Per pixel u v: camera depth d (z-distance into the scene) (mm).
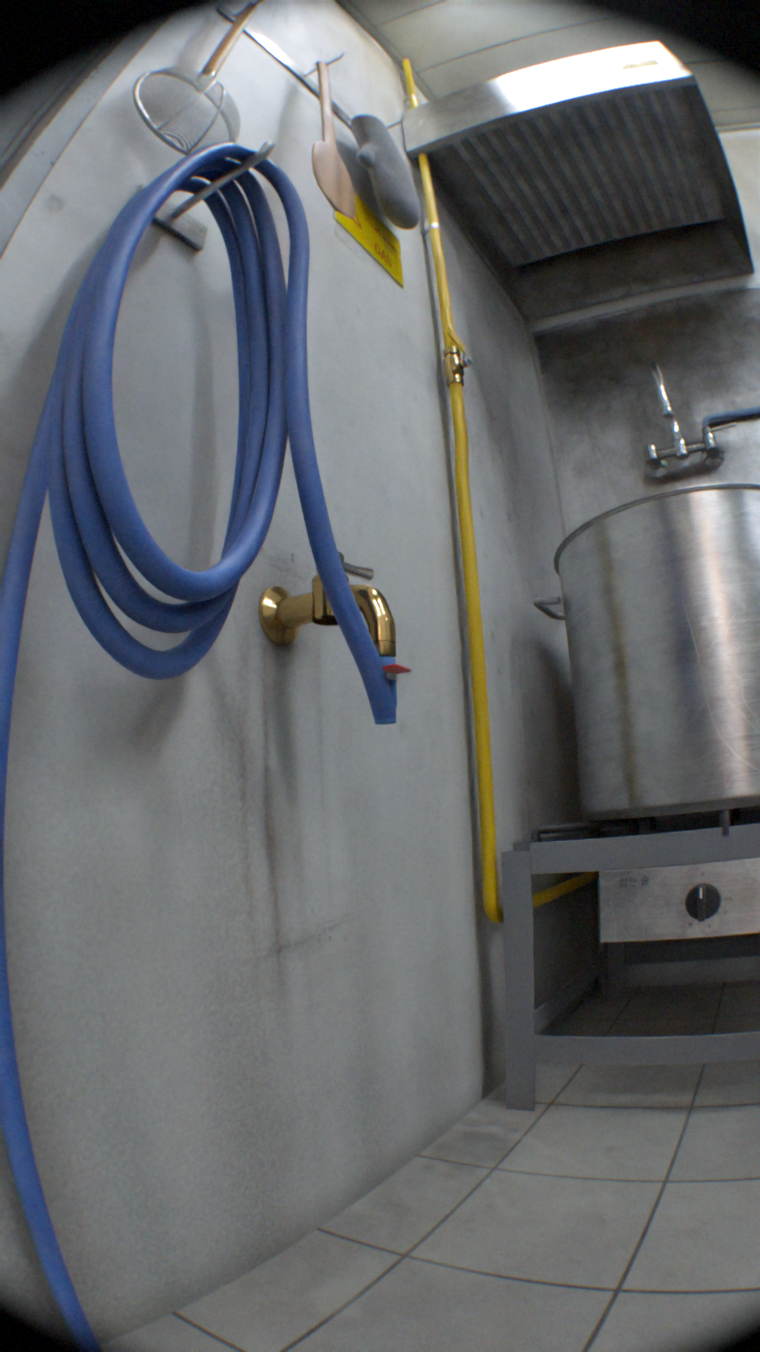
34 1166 258
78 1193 301
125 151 424
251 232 484
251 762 536
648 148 1117
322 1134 526
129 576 345
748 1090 677
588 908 1345
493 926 904
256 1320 322
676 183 1226
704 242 1399
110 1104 350
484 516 1080
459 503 939
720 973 1237
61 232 375
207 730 497
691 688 781
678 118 990
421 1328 319
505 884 832
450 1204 531
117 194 423
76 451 313
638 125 1041
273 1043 500
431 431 943
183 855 458
